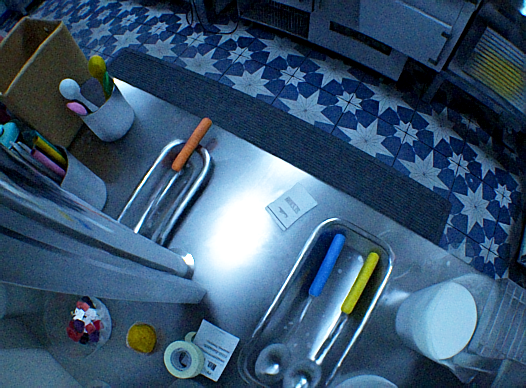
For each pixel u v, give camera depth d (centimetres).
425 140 135.3
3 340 32.1
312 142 134.8
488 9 77.1
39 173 14.8
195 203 48.5
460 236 120.6
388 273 42.6
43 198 14.6
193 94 144.4
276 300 41.8
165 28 162.2
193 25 161.7
